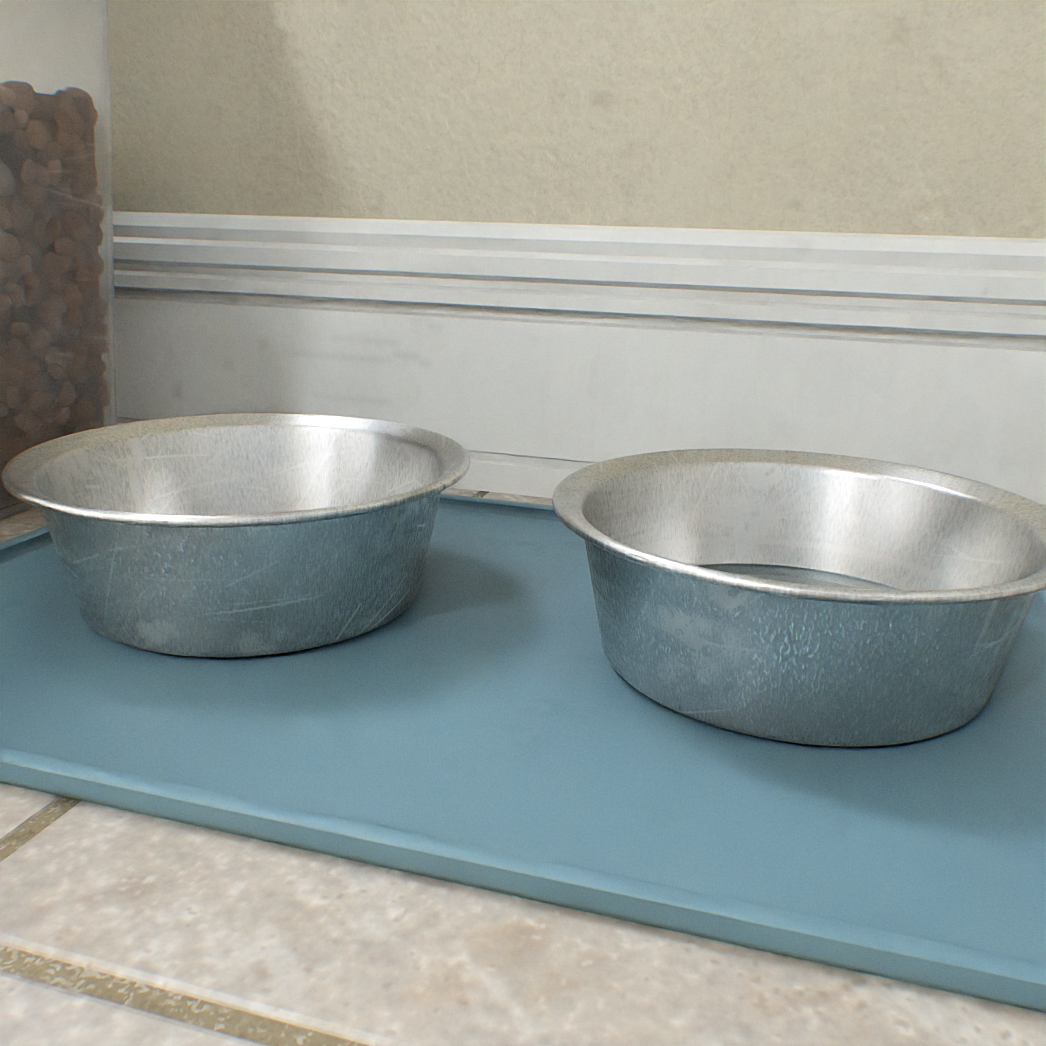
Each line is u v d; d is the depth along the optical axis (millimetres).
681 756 295
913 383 503
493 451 579
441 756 291
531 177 544
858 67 485
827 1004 207
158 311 619
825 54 487
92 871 241
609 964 216
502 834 255
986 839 259
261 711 314
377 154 566
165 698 321
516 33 526
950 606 277
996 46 466
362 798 269
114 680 332
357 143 567
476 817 262
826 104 493
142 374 635
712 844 253
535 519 522
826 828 261
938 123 481
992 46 466
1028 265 480
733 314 518
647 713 320
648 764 290
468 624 386
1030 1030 201
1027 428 494
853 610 275
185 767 282
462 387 574
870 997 209
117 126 608
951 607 277
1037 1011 206
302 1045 194
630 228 533
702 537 418
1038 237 482
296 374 603
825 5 482
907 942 212
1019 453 498
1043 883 242
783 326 519
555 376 556
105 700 319
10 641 360
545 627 385
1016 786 284
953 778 287
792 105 498
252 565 330
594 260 535
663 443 549
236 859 247
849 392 513
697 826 261
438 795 271
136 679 333
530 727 309
